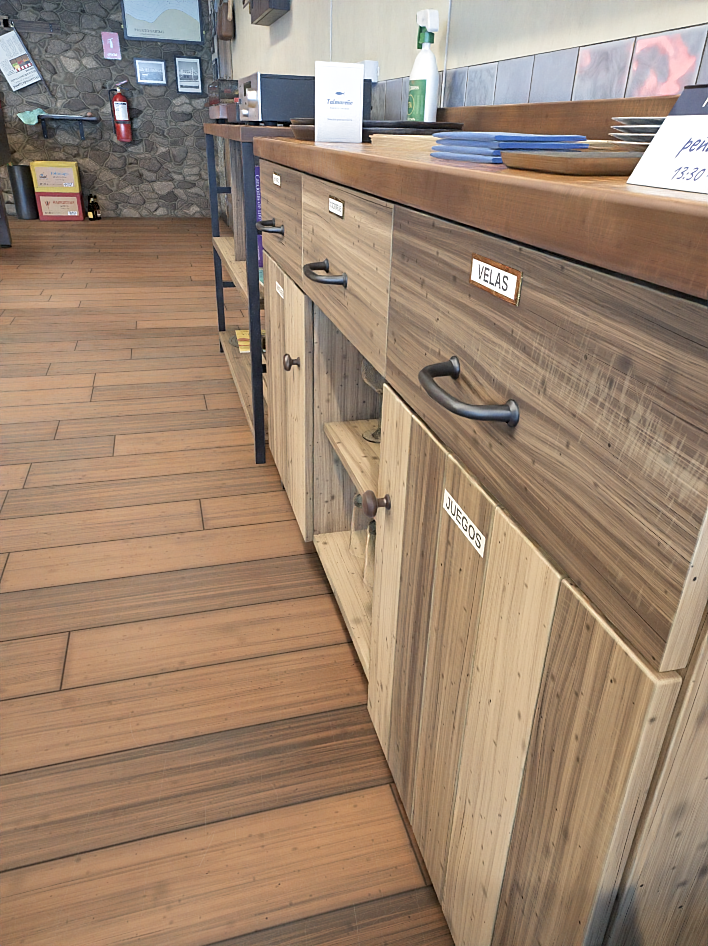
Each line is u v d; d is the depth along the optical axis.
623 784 0.418
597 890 0.461
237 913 0.899
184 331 3.377
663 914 0.489
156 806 1.033
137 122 6.907
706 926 0.514
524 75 1.303
